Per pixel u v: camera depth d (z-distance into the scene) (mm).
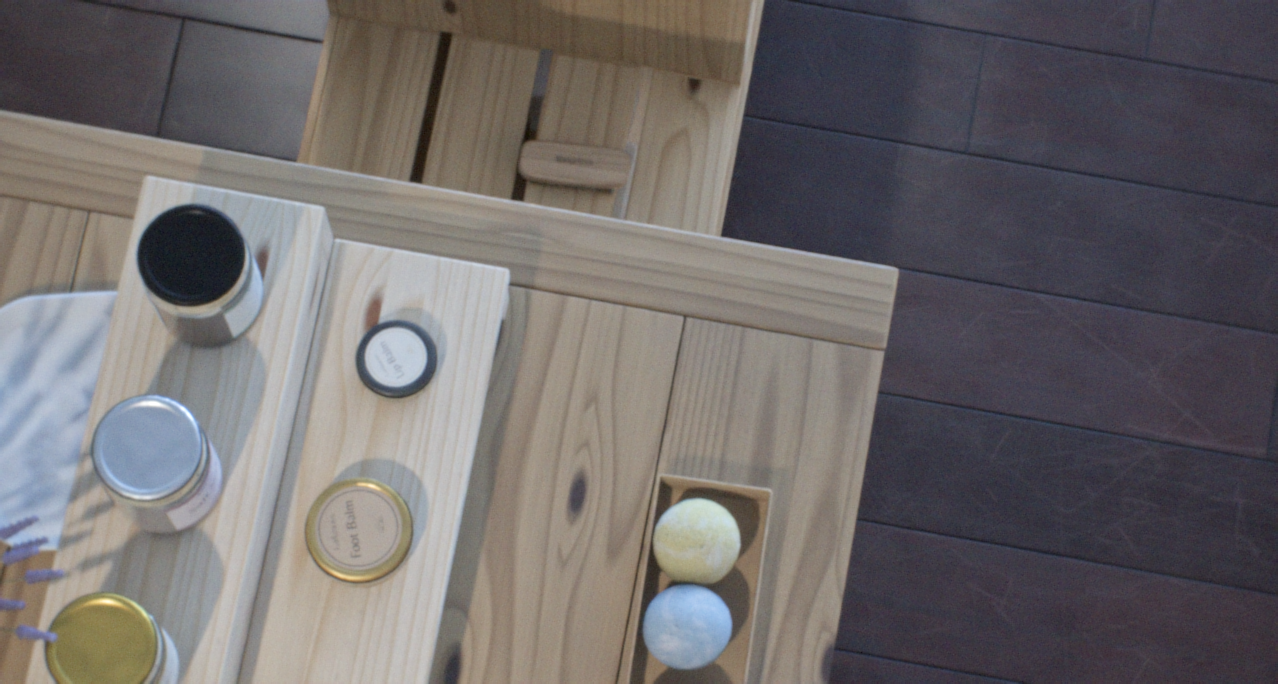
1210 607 3038
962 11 3186
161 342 2081
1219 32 3183
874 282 2241
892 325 3105
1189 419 3084
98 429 1962
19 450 2200
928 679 3018
